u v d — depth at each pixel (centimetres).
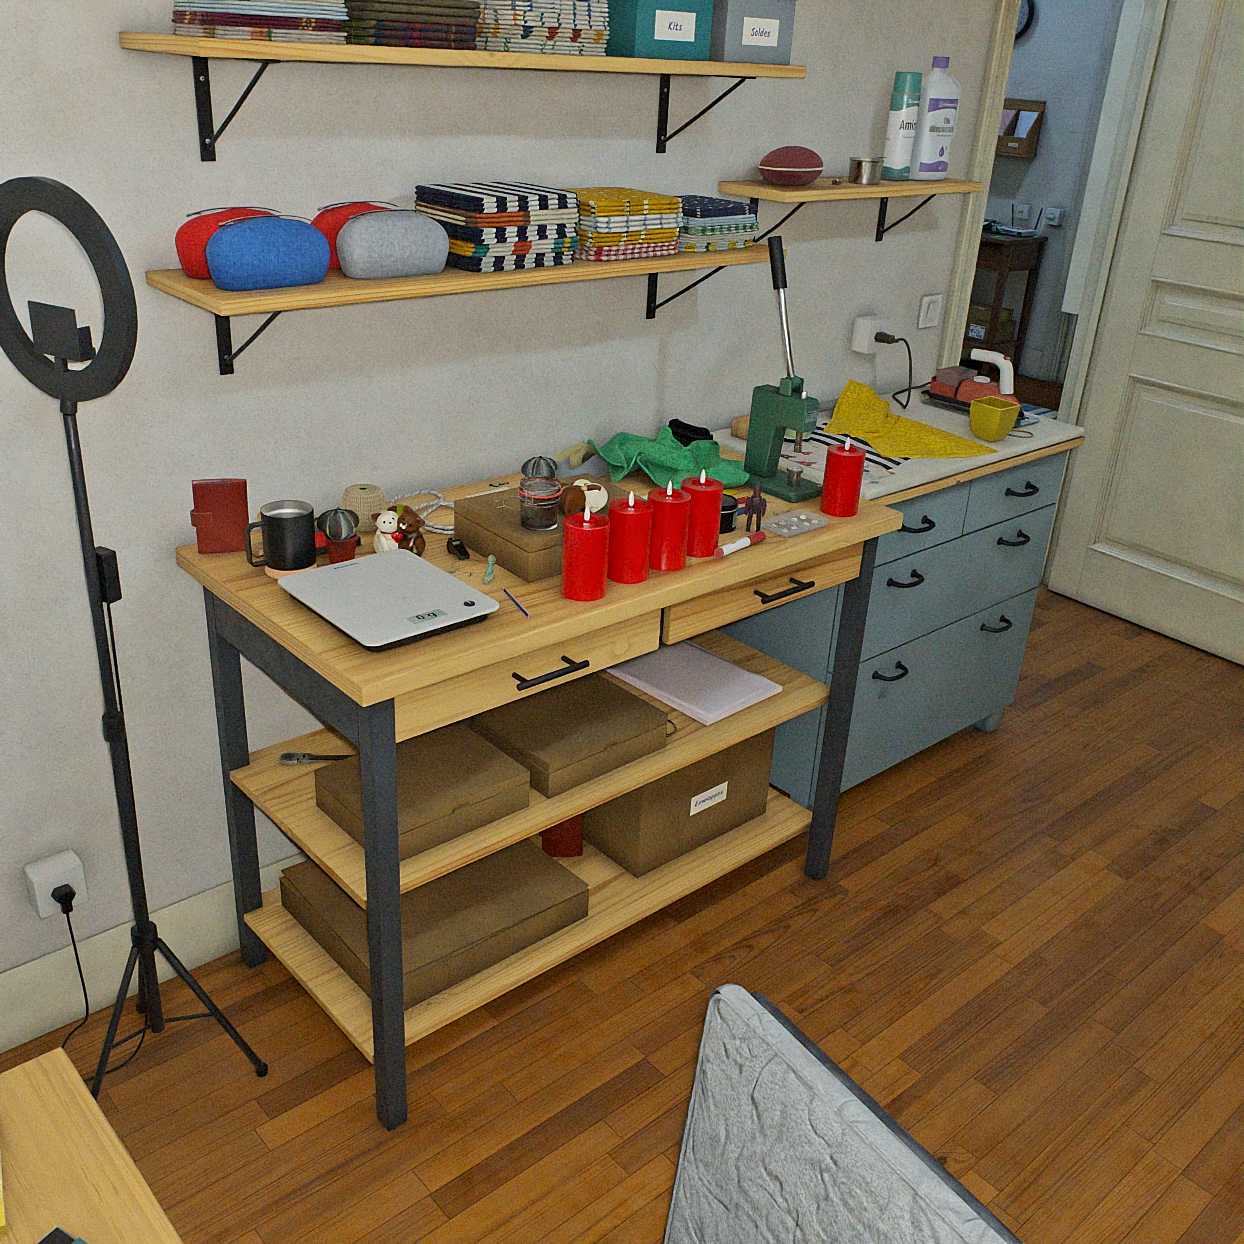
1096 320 409.8
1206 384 383.2
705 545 217.6
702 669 270.2
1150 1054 237.9
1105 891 284.3
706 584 211.8
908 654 297.0
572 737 228.9
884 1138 103.8
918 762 332.1
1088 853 297.7
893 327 328.2
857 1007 245.5
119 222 187.7
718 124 261.5
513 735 228.4
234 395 210.2
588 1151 210.3
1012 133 715.8
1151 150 379.2
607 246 223.5
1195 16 360.2
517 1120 215.5
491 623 189.7
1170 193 377.4
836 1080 109.6
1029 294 730.4
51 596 201.3
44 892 213.8
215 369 206.3
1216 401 382.8
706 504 214.1
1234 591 392.7
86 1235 109.0
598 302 256.8
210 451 210.9
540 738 227.9
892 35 287.6
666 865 261.5
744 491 252.3
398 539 209.9
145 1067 222.0
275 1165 204.4
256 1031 231.3
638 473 259.3
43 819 214.4
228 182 196.6
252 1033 230.8
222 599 200.1
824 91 279.2
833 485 239.2
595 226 220.0
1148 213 384.5
